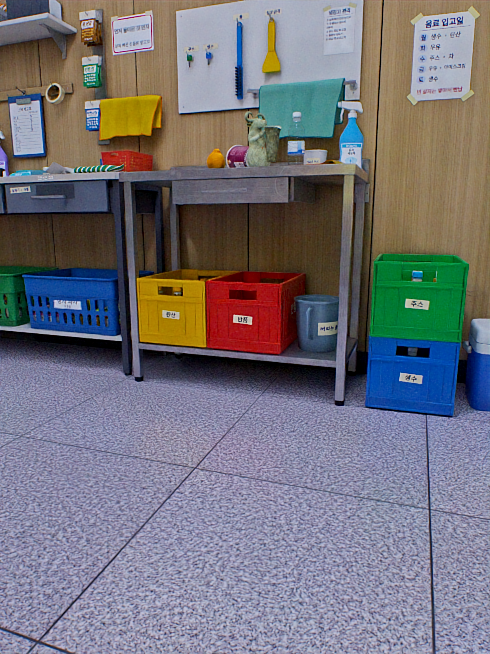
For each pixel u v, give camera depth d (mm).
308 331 1802
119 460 1385
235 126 2122
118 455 1415
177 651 766
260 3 1968
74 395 1901
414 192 1941
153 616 835
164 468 1341
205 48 2080
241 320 1846
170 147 2243
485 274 1918
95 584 909
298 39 1950
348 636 793
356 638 789
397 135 1917
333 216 2066
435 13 1785
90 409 1760
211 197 1766
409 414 1709
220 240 2258
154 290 1944
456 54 1789
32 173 2307
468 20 1754
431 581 914
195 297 1893
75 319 2187
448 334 1622
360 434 1551
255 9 1979
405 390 1707
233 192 1735
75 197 2024
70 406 1788
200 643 781
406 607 853
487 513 1127
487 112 1798
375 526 1083
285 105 1949
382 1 1836
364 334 2128
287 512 1137
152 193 2271
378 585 906
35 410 1750
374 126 1938
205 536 1051
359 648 770
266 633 800
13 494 1210
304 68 1966
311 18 1917
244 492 1222
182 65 2129
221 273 2251
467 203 1886
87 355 2465
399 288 1637
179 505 1166
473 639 784
